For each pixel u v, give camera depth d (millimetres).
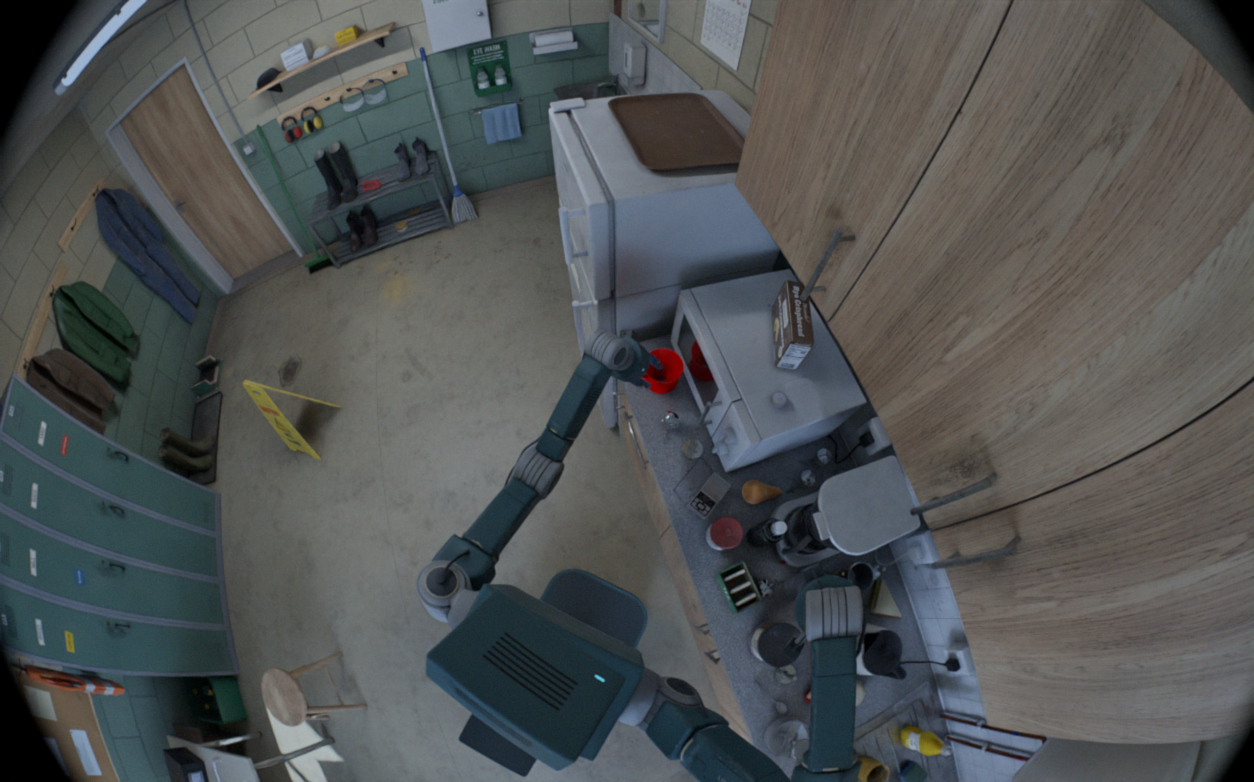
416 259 2660
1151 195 140
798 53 503
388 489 1978
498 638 405
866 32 367
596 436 2179
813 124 554
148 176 1270
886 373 593
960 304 419
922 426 539
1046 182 250
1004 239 328
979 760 667
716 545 1030
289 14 1102
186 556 1321
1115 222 190
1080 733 213
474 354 2350
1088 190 207
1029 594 359
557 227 2817
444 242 2734
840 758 340
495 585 649
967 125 311
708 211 1014
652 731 549
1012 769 527
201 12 653
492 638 401
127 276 1294
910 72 344
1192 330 134
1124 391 223
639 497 2055
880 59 374
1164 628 143
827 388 1021
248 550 1709
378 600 1722
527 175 3003
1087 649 249
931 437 525
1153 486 190
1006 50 213
